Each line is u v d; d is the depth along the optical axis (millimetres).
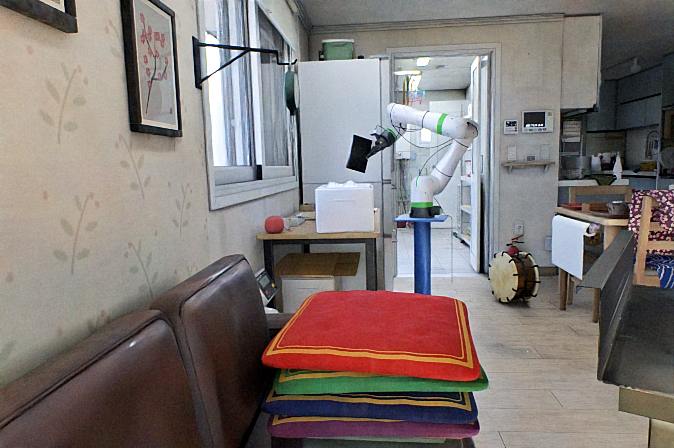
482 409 2048
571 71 4164
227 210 1950
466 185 6275
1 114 792
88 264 1020
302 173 3634
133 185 1212
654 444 641
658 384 639
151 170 1308
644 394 624
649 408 623
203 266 1677
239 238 2108
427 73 6598
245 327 1205
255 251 2371
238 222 2098
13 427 499
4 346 790
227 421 986
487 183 4406
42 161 887
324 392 957
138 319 791
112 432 620
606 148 7997
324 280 2454
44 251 888
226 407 989
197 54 1644
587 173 4746
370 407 948
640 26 4538
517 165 4282
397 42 4229
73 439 546
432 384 952
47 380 569
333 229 2289
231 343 1054
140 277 1239
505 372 2400
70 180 966
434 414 927
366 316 1116
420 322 1080
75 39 990
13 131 818
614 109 7593
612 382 650
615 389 2191
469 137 2787
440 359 921
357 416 952
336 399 966
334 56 3625
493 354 2629
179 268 1478
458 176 7607
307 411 960
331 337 1006
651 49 5520
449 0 3659
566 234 2980
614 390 2182
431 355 932
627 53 5695
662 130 5939
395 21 4157
